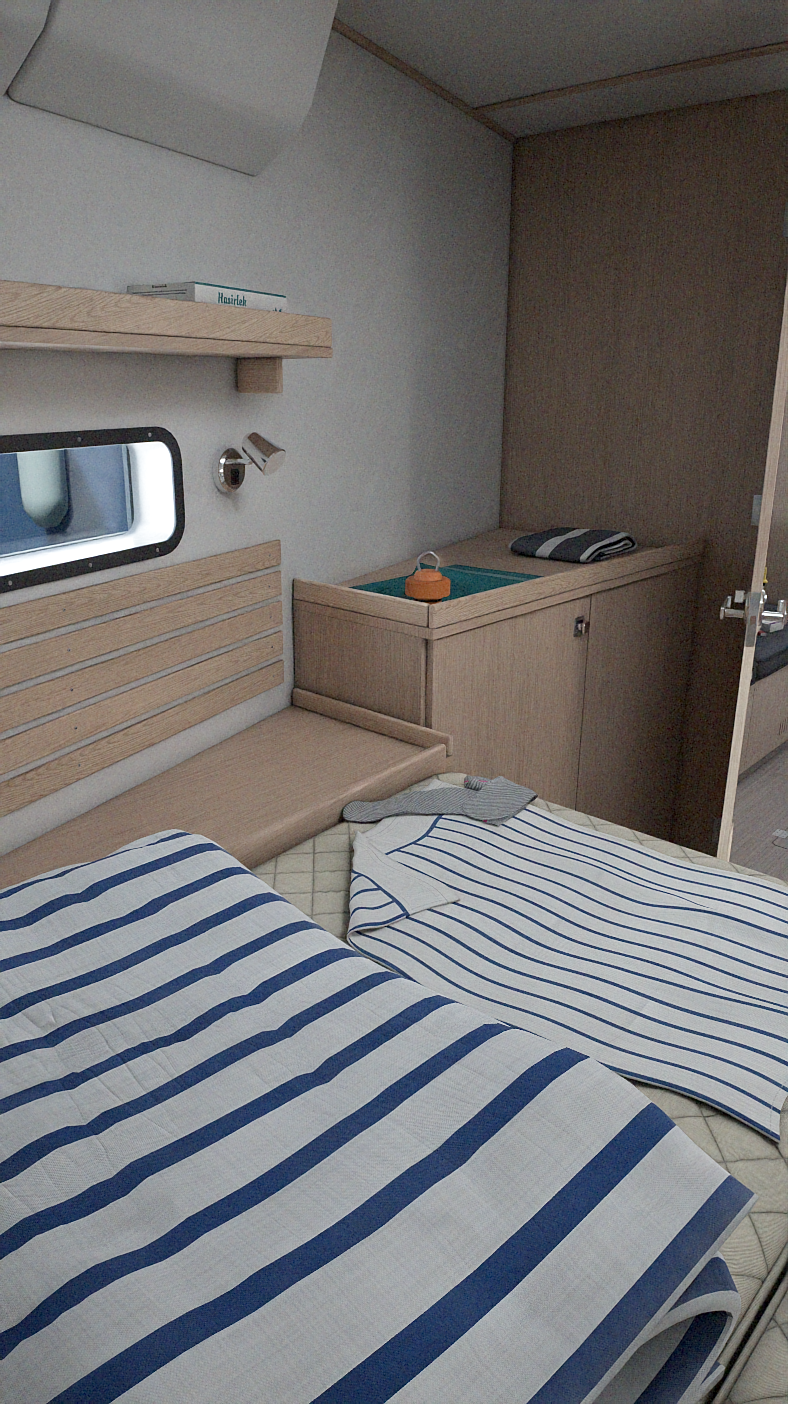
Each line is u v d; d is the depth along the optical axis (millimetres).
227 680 1615
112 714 1362
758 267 2033
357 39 1650
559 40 1671
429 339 2104
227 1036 583
